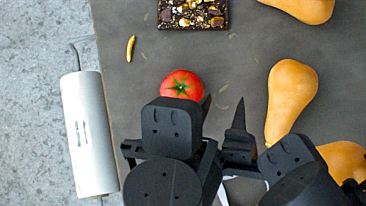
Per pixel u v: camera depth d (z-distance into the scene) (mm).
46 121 1617
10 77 1640
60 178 1591
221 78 830
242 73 830
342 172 592
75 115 893
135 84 831
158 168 464
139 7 849
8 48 1654
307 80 761
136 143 604
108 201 1578
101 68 836
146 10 848
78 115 892
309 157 487
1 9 1674
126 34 843
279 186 456
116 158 815
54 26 1661
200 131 504
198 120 497
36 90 1632
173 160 470
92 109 897
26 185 1590
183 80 784
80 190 883
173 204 443
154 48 839
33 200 1583
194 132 491
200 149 547
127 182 455
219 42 838
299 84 759
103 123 903
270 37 838
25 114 1622
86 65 1640
